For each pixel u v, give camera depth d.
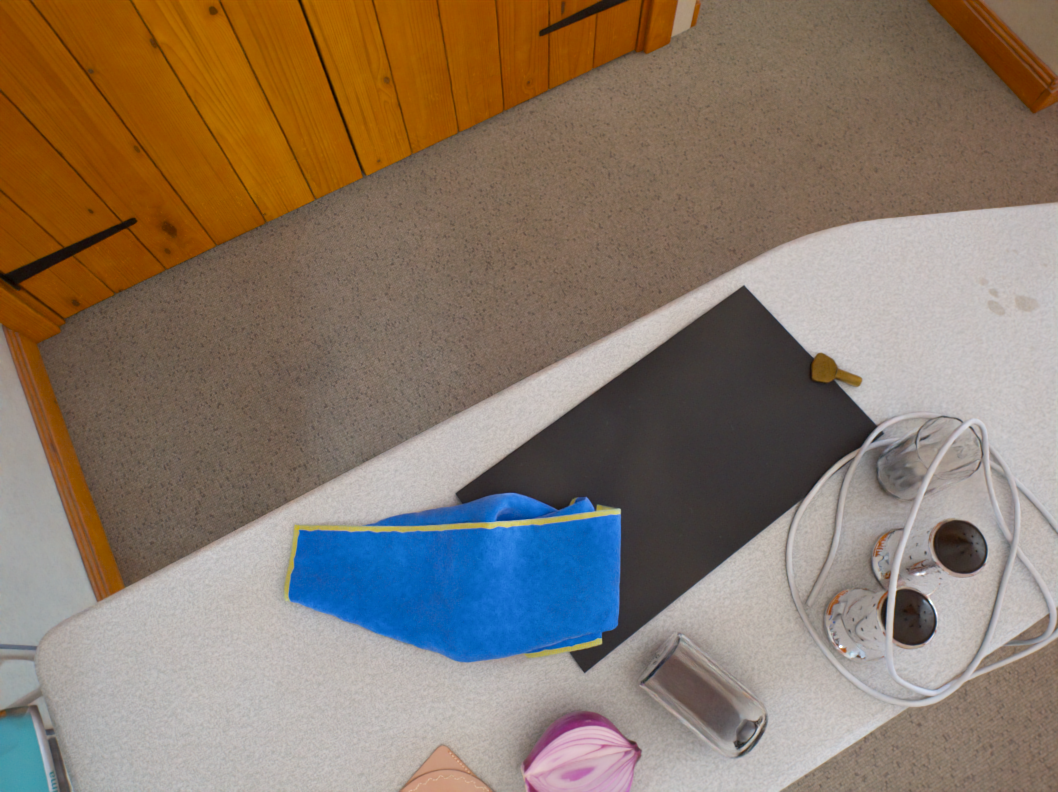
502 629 0.605
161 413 1.626
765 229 1.734
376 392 1.630
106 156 1.387
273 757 0.598
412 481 0.667
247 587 0.641
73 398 1.642
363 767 0.594
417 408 1.616
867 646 0.580
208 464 1.588
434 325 1.678
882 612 0.536
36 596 1.233
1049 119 1.812
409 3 1.437
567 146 1.819
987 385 0.682
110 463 1.593
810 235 0.738
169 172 1.492
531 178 1.793
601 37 1.789
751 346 0.695
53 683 0.619
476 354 1.653
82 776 0.596
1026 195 1.747
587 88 1.871
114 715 0.610
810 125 1.821
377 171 1.809
